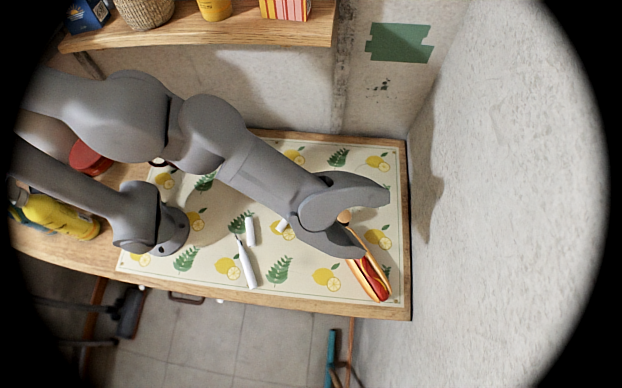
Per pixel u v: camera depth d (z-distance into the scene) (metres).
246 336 1.181
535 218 0.200
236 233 0.526
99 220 0.545
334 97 0.515
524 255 0.208
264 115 0.610
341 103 0.528
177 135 0.244
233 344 1.167
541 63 0.197
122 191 0.407
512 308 0.213
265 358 1.141
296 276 0.489
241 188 0.287
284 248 0.511
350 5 0.346
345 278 0.485
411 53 0.416
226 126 0.259
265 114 0.606
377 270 0.463
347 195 0.300
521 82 0.226
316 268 0.494
